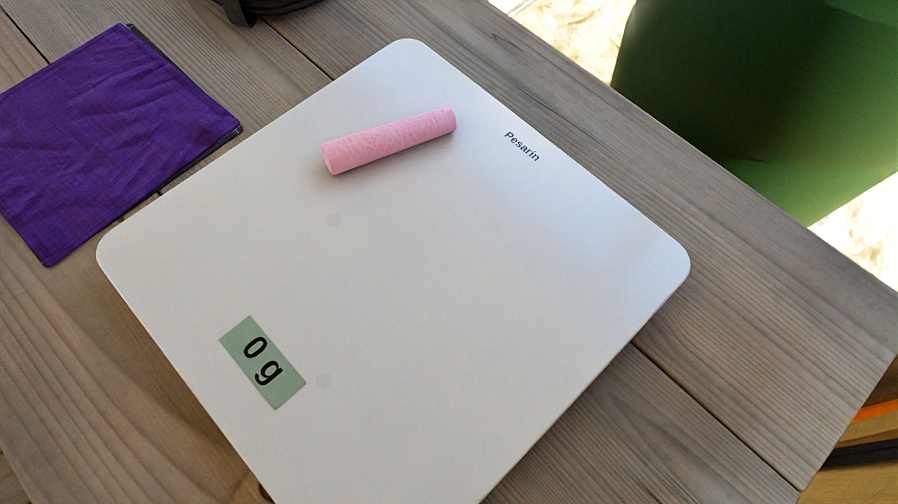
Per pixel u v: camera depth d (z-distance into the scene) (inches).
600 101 18.18
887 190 60.16
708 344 14.49
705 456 13.23
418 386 13.00
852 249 56.74
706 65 27.70
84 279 15.16
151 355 14.22
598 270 14.39
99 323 14.59
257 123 17.64
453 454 12.33
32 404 13.63
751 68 25.97
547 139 16.30
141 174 16.62
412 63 17.58
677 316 14.84
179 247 14.58
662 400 13.83
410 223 14.97
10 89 18.07
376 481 12.06
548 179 15.65
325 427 12.56
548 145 16.18
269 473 12.11
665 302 15.02
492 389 12.99
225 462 13.08
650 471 13.08
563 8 72.32
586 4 72.66
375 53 17.78
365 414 12.70
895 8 21.11
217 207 15.14
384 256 14.52
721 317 14.83
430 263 14.44
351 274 14.28
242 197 15.29
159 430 13.39
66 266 15.33
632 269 14.41
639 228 14.96
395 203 15.24
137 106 17.79
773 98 26.30
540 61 18.95
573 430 13.49
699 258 15.63
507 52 19.12
